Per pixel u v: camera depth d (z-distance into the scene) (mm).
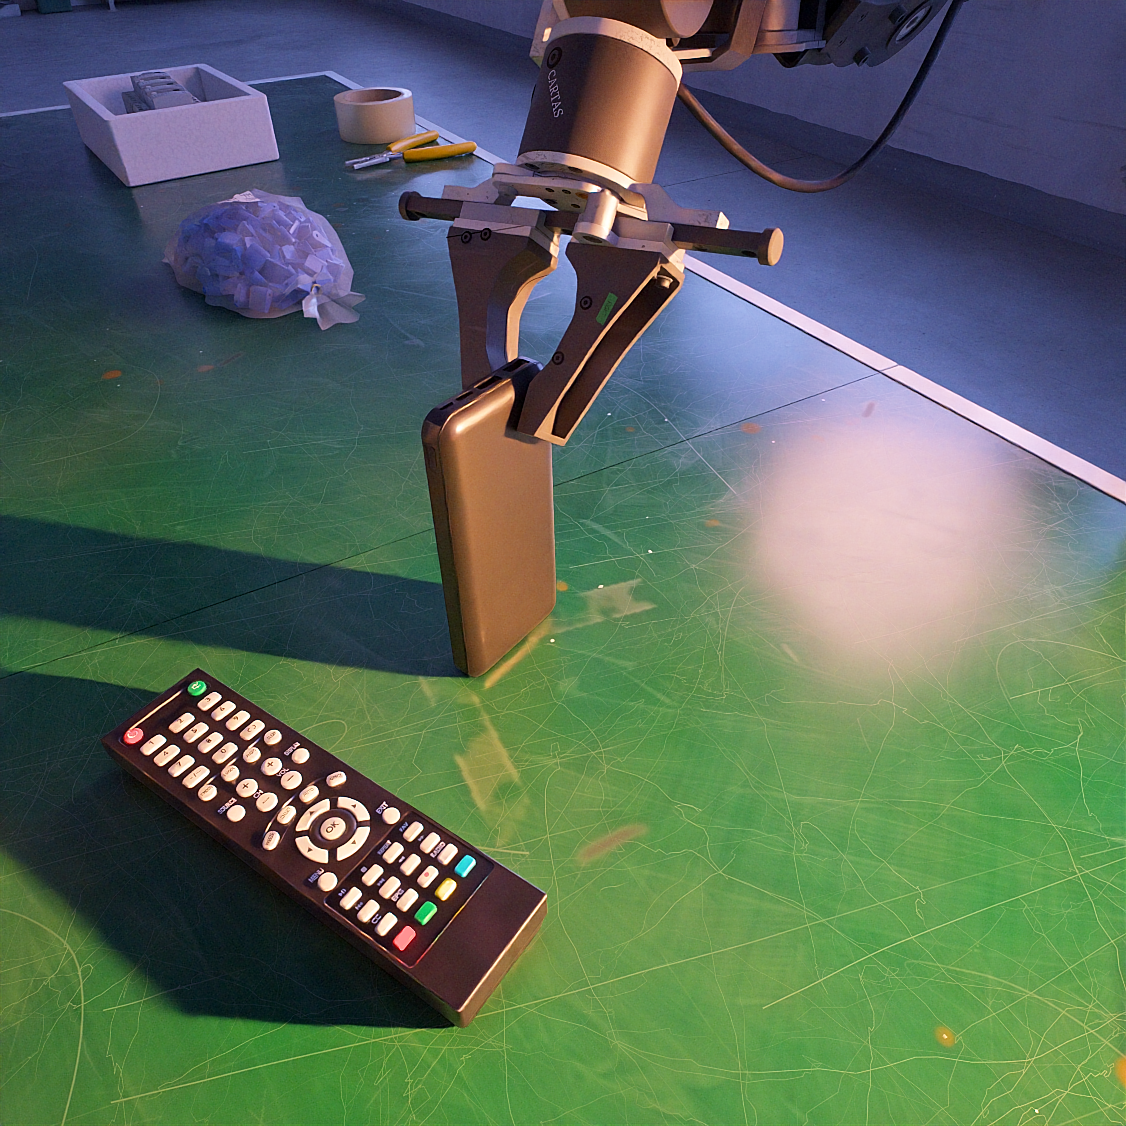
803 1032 291
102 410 625
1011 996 299
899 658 421
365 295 774
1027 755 376
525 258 361
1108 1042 287
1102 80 2620
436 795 367
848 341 680
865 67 3320
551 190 341
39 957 317
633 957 312
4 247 888
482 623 394
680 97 422
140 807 366
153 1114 277
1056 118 2773
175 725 371
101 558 495
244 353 691
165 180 1052
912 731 387
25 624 454
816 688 408
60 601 467
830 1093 277
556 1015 297
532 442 371
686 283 778
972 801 359
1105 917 320
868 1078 280
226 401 631
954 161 3130
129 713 405
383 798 341
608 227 331
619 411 608
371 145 1156
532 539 402
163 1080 284
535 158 337
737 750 381
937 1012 295
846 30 434
